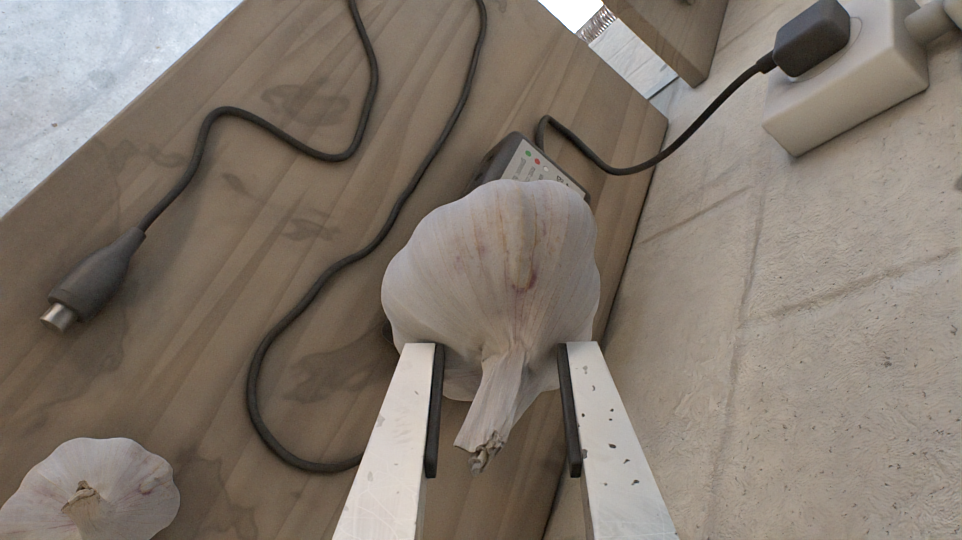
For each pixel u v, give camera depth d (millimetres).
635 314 481
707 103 605
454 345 149
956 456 240
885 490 254
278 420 346
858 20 406
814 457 287
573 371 140
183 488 312
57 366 302
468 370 153
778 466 300
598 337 491
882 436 268
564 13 2175
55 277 315
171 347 331
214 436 327
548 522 413
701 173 531
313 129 422
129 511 259
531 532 402
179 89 383
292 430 348
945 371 263
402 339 159
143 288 334
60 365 303
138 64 1320
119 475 261
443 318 147
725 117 558
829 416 294
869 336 303
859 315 315
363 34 469
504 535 392
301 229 393
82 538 244
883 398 278
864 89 385
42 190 325
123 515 257
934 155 339
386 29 488
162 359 327
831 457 281
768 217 421
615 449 122
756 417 328
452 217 150
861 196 364
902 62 367
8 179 1123
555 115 558
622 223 554
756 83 550
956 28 386
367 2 488
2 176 1120
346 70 454
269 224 383
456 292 143
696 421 361
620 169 541
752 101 536
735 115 545
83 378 306
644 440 386
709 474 330
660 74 760
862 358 299
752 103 534
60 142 1188
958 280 284
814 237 374
